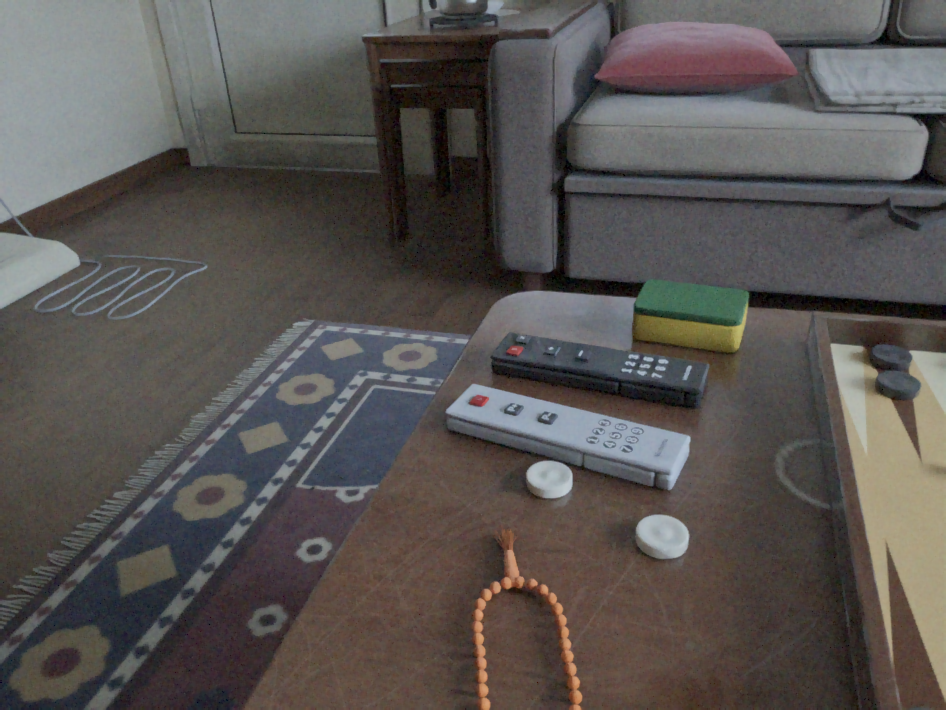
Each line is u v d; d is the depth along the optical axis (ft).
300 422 4.758
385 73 6.676
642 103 5.298
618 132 5.110
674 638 1.407
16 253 6.946
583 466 1.854
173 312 6.291
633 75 5.326
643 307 2.313
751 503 1.711
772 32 6.551
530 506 1.739
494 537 1.659
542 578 1.550
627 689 1.321
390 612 1.494
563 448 1.850
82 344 5.879
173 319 6.177
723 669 1.346
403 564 1.603
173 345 5.790
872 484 1.714
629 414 2.033
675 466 1.743
